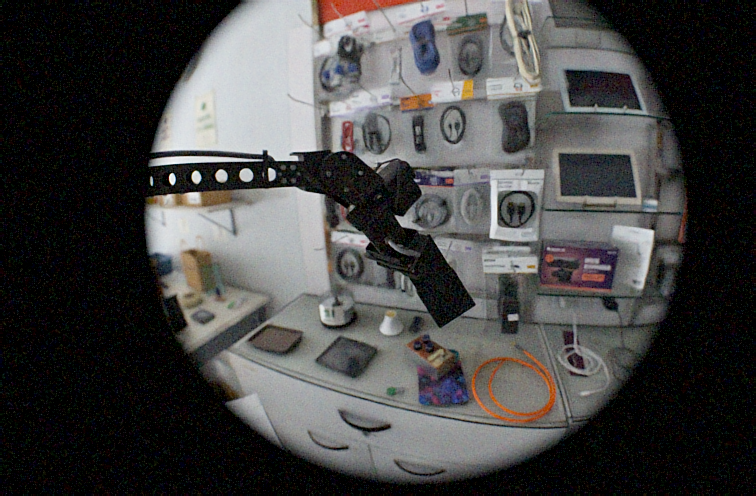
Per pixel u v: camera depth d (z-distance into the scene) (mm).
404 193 363
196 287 1173
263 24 926
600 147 687
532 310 836
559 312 811
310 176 293
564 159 666
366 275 989
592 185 627
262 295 1178
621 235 643
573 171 650
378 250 392
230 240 1206
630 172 603
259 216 1114
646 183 665
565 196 641
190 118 1147
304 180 290
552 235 774
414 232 413
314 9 800
